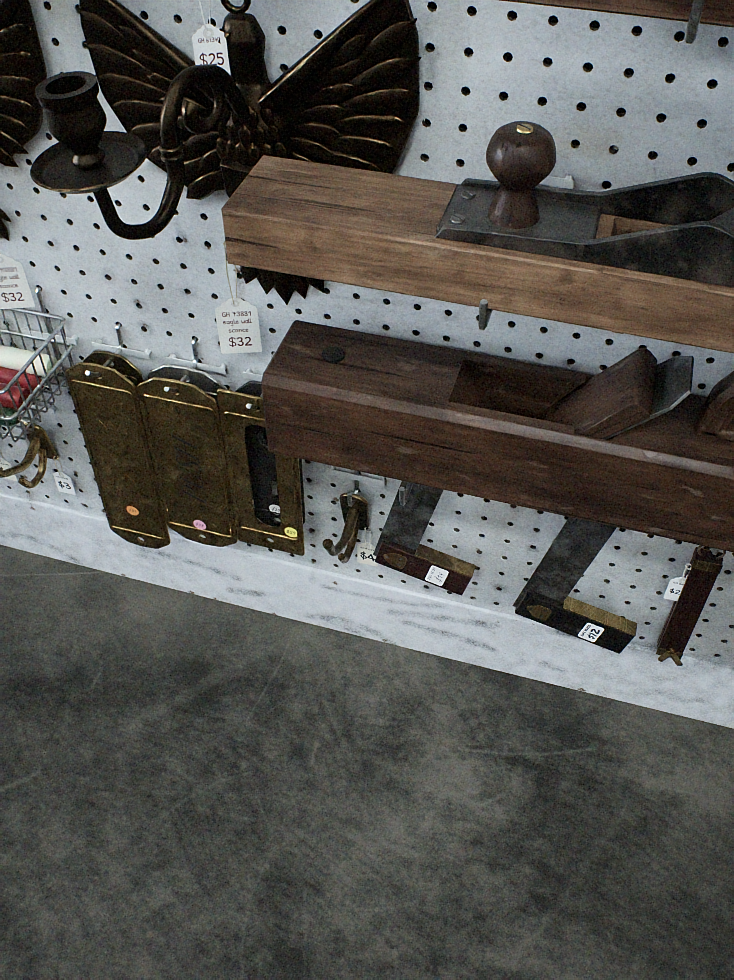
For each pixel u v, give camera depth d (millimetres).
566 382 703
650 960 851
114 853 920
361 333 737
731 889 895
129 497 953
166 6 626
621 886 898
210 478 895
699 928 870
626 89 578
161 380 819
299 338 732
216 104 614
